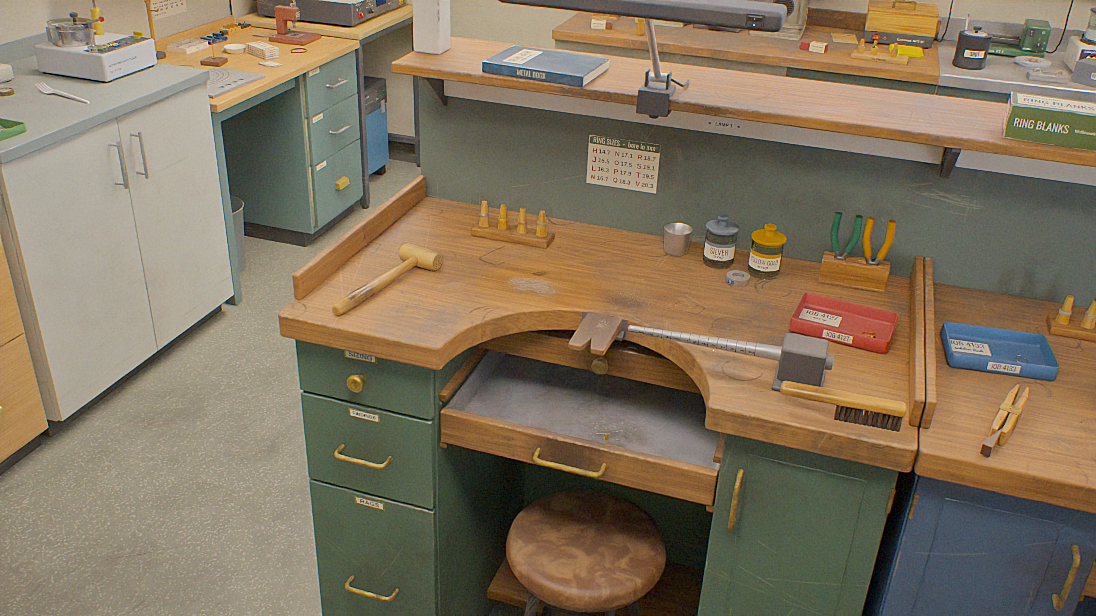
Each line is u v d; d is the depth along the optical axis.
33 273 2.648
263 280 3.841
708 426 1.531
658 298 1.821
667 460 1.664
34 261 2.643
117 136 2.855
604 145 2.020
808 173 1.913
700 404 1.929
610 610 1.830
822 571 1.623
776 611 1.691
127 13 3.664
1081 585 1.482
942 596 1.570
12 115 2.707
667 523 2.363
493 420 1.747
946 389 1.583
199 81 3.145
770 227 1.875
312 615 2.342
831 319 1.766
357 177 4.315
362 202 4.483
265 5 4.250
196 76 3.126
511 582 2.325
